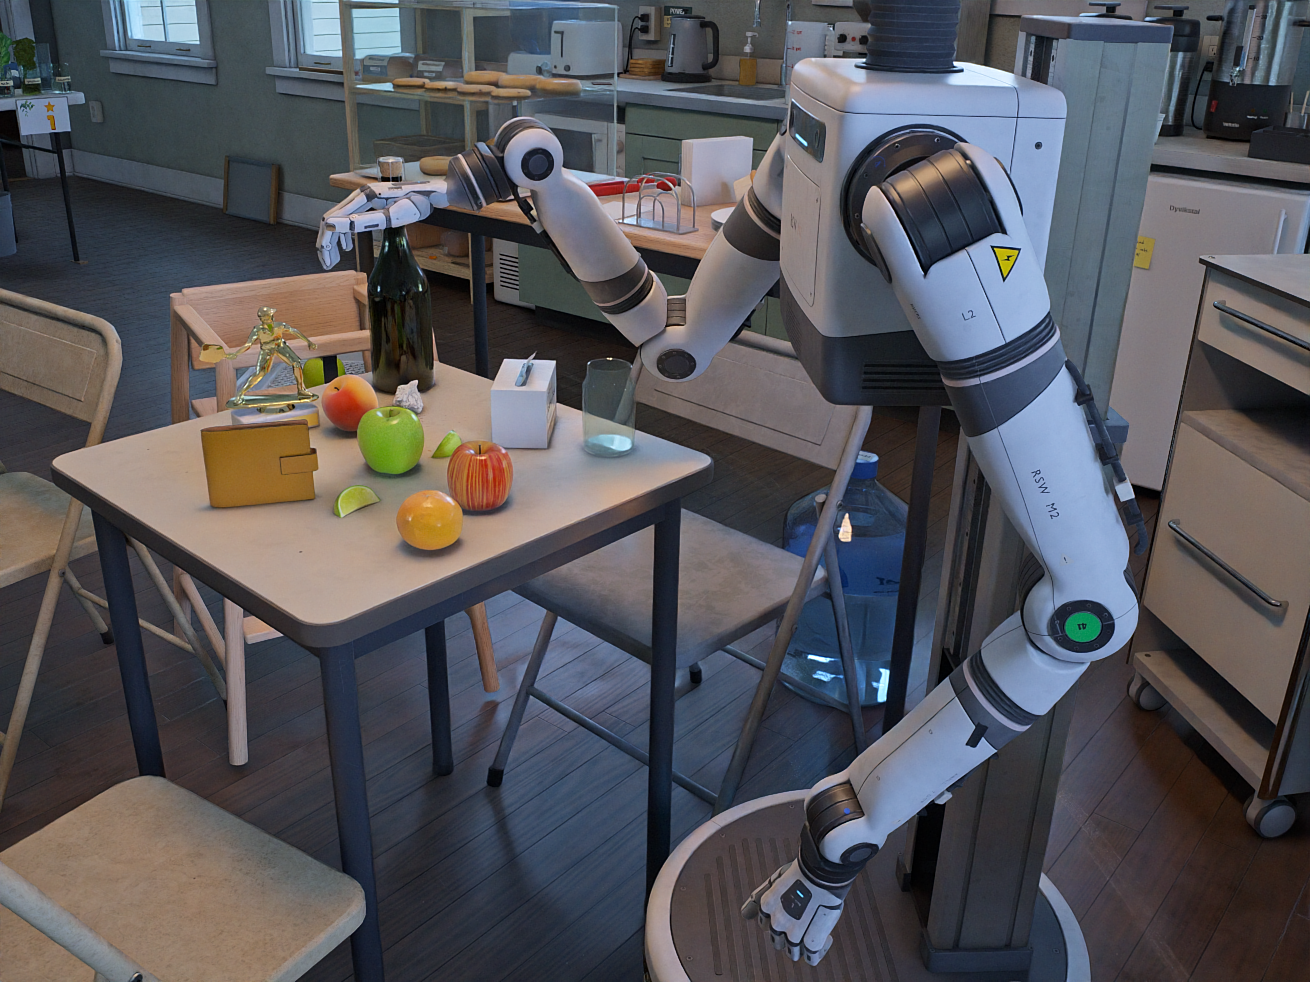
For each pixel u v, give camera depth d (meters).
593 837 1.972
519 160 1.292
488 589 1.341
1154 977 1.715
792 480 3.346
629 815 2.025
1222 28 3.118
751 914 1.287
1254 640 1.956
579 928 1.785
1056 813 2.050
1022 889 1.340
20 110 5.050
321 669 1.212
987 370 0.886
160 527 1.320
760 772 2.140
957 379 0.909
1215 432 2.031
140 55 6.680
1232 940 1.782
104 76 7.099
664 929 1.429
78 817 1.330
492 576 1.280
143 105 6.923
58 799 2.023
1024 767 1.273
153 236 6.017
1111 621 0.942
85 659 2.426
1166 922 1.816
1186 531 2.127
